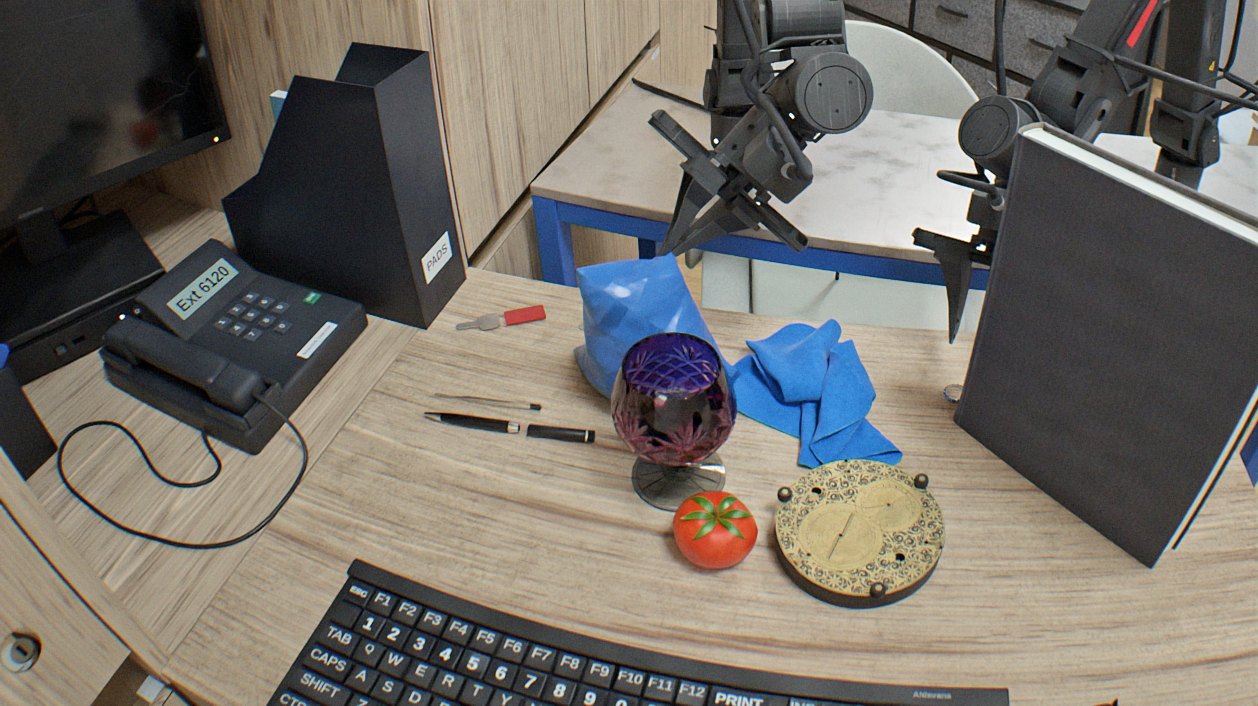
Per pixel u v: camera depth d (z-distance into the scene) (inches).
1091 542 17.09
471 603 14.20
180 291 21.59
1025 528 17.85
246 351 20.60
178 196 30.22
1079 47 26.28
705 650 14.26
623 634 14.50
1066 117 25.47
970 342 26.02
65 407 16.74
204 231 28.20
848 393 22.42
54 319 18.31
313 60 26.19
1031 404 19.29
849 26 53.77
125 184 30.43
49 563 8.28
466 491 18.27
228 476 16.61
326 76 26.31
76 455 15.16
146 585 12.14
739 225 22.82
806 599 15.86
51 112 20.08
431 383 22.33
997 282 20.00
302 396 20.20
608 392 21.47
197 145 25.78
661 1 57.91
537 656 13.10
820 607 15.62
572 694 12.26
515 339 25.07
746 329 26.65
